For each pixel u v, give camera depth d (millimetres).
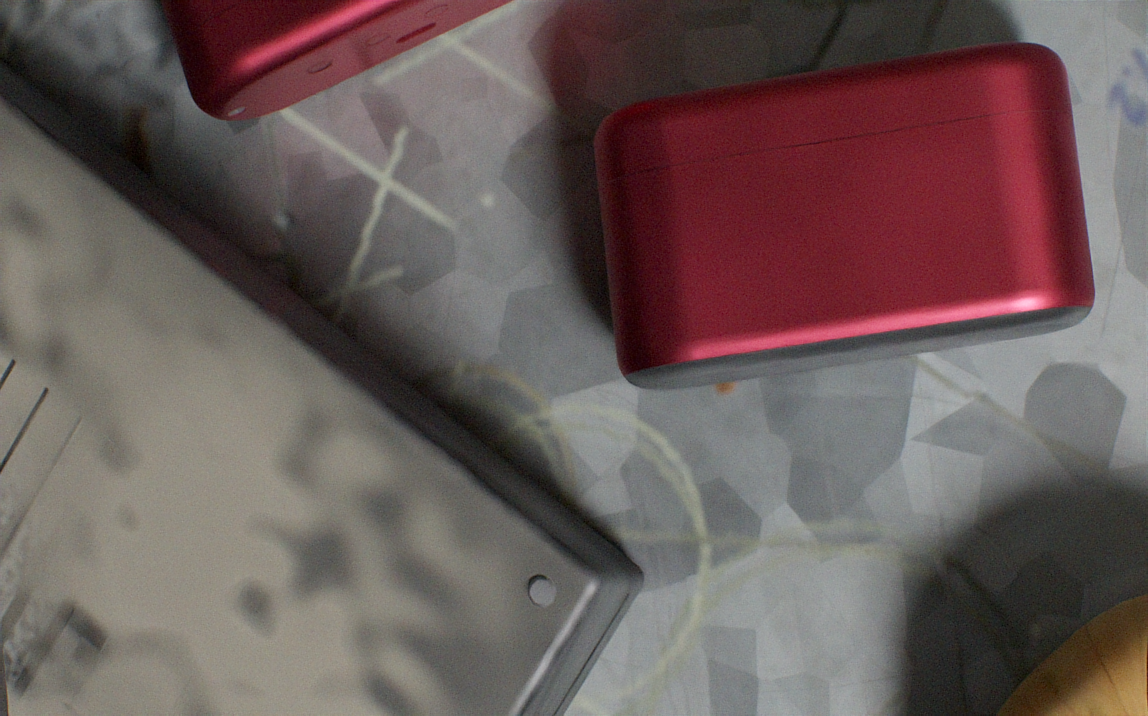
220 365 456
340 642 449
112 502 458
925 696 497
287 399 454
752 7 513
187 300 461
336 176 526
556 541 447
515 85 520
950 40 505
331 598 450
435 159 522
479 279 519
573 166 517
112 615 457
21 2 541
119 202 465
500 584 447
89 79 537
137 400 459
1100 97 499
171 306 461
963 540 498
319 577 453
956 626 497
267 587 452
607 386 513
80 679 458
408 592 450
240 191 529
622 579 471
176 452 457
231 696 452
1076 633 461
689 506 508
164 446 457
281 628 451
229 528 454
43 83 539
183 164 532
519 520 447
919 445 501
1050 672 455
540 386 515
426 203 522
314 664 450
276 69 493
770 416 506
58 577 459
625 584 476
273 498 453
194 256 462
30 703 459
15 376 464
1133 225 496
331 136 527
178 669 454
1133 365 494
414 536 450
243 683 452
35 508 461
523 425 515
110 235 464
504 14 522
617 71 517
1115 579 492
